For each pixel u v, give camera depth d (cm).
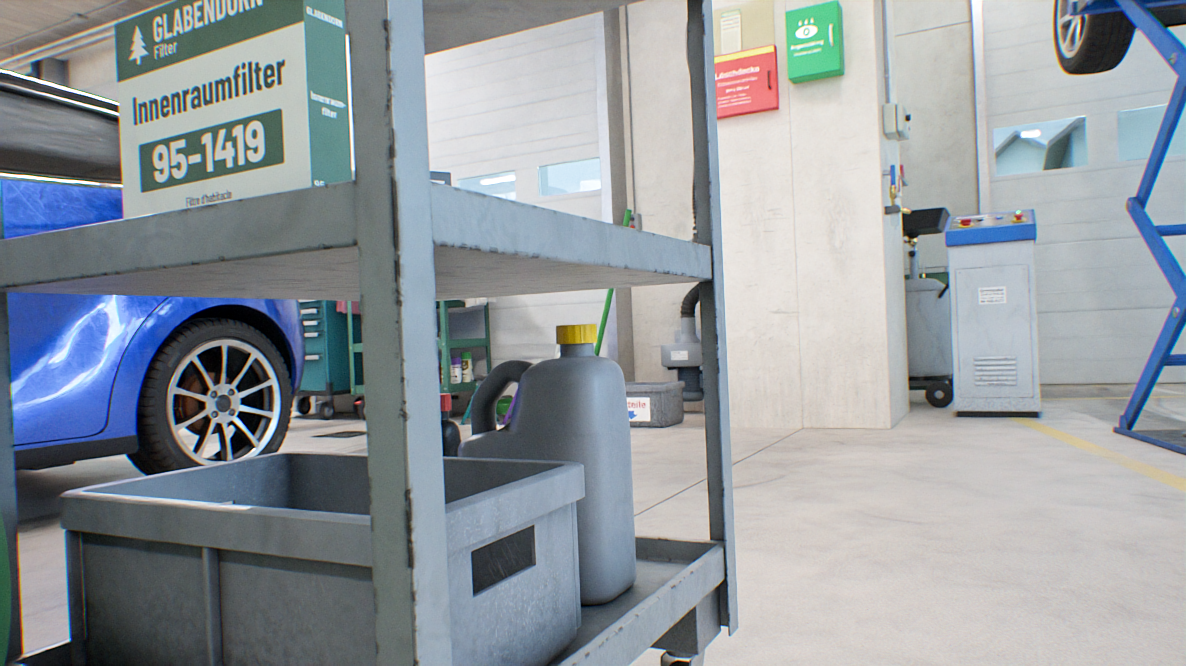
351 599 56.4
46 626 148.0
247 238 53.4
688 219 492.1
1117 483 231.8
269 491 89.7
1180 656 114.1
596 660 67.4
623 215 504.7
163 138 66.0
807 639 126.2
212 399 282.2
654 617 78.2
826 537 186.5
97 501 67.7
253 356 295.6
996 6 594.3
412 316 47.8
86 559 70.7
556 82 523.2
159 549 66.0
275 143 59.4
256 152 60.5
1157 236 302.1
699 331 490.1
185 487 80.7
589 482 85.1
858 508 214.5
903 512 207.7
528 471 76.9
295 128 58.3
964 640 123.1
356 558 54.5
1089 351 562.8
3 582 45.2
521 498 64.8
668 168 497.2
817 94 382.3
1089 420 371.9
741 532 194.5
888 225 387.9
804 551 175.7
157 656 66.5
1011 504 211.4
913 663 115.6
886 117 381.6
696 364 458.5
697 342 469.2
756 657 120.1
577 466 73.4
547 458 86.4
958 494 226.3
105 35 695.2
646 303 506.3
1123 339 553.4
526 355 525.0
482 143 548.1
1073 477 243.0
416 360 48.0
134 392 251.8
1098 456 277.0
